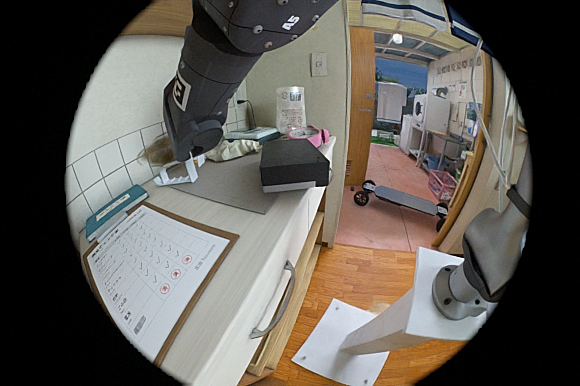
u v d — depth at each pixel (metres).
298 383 0.325
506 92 0.226
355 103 1.465
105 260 0.100
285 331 0.553
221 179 0.343
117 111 0.213
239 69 0.092
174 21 0.196
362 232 1.262
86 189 0.149
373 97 1.374
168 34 0.246
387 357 0.383
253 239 0.193
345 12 0.421
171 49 0.298
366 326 0.369
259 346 0.307
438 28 0.282
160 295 0.098
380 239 1.169
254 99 0.782
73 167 0.103
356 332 0.431
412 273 0.832
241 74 0.101
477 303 0.079
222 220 0.224
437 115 1.945
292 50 0.598
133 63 0.198
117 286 0.079
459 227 0.741
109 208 0.197
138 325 0.055
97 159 0.179
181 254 0.154
